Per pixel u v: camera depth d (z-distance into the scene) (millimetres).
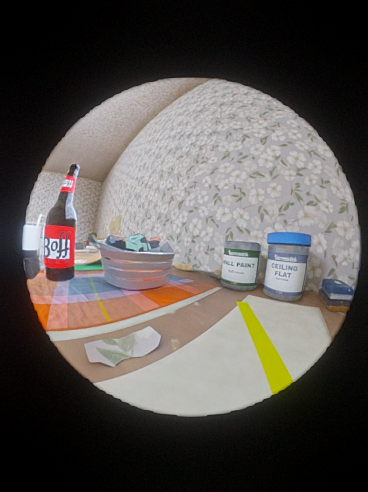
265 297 246
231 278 311
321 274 257
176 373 70
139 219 990
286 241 222
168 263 277
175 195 706
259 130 374
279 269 235
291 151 302
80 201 2711
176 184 708
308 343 79
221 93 483
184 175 668
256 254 298
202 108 600
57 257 166
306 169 277
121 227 1295
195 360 87
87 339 79
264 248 395
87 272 287
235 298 247
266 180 385
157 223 807
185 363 82
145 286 238
